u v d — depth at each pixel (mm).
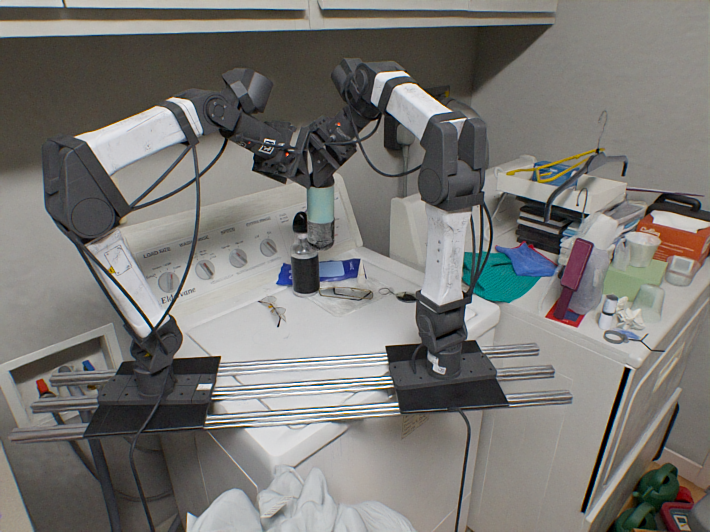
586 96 1671
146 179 1194
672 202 1583
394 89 811
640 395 1173
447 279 836
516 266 1345
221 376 980
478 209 1597
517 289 1272
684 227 1359
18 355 1125
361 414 869
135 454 1438
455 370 911
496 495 1481
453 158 734
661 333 1098
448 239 799
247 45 1259
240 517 700
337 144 917
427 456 1220
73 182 644
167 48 1128
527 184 1372
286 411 861
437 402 870
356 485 1024
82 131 1064
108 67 1058
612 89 1605
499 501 1479
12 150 989
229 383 961
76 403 884
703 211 1429
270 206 1348
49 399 892
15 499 743
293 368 986
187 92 785
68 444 1283
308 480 731
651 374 1183
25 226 1049
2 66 934
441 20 1281
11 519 713
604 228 1208
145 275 1129
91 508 1396
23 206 1034
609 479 1277
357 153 1656
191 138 758
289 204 1386
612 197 1287
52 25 718
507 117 1907
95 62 1038
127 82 1093
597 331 1104
